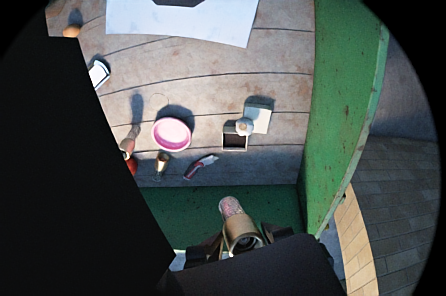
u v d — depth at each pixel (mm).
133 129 620
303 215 651
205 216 735
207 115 592
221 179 792
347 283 817
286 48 415
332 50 307
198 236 686
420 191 740
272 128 601
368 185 867
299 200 712
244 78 494
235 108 568
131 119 626
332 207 420
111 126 651
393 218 707
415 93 768
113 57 466
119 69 497
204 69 490
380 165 933
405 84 761
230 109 572
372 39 169
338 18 236
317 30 345
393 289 501
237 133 592
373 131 1094
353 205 863
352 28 207
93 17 371
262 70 472
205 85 524
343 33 242
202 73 499
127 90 545
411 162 889
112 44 439
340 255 2644
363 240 732
